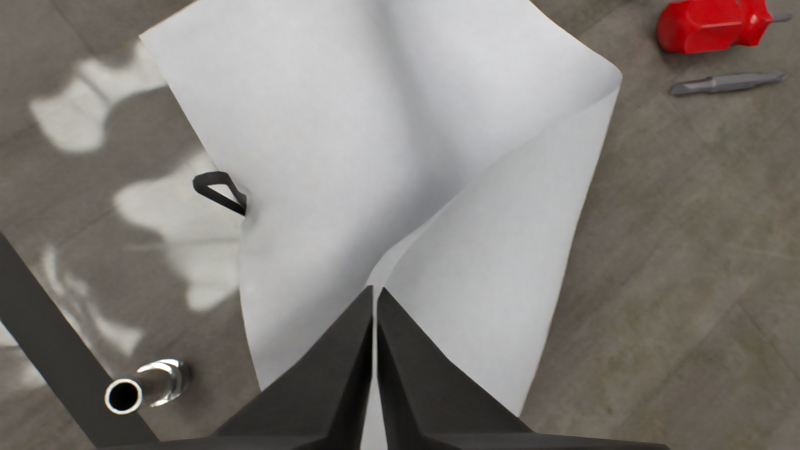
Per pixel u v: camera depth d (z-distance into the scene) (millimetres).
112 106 212
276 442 60
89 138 208
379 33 174
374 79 163
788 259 263
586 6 267
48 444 186
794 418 247
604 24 267
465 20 250
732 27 252
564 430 224
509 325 171
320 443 66
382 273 117
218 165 169
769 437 242
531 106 242
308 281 160
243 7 152
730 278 254
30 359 190
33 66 209
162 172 212
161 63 162
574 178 173
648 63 268
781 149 275
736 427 240
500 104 244
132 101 214
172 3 225
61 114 208
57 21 214
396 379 89
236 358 204
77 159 206
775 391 247
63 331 194
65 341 193
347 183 157
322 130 156
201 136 167
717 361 244
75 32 215
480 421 73
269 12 152
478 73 245
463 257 154
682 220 254
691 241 253
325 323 171
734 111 273
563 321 233
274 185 161
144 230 206
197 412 198
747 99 276
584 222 244
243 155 163
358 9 164
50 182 203
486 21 252
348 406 86
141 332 199
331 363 88
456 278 158
